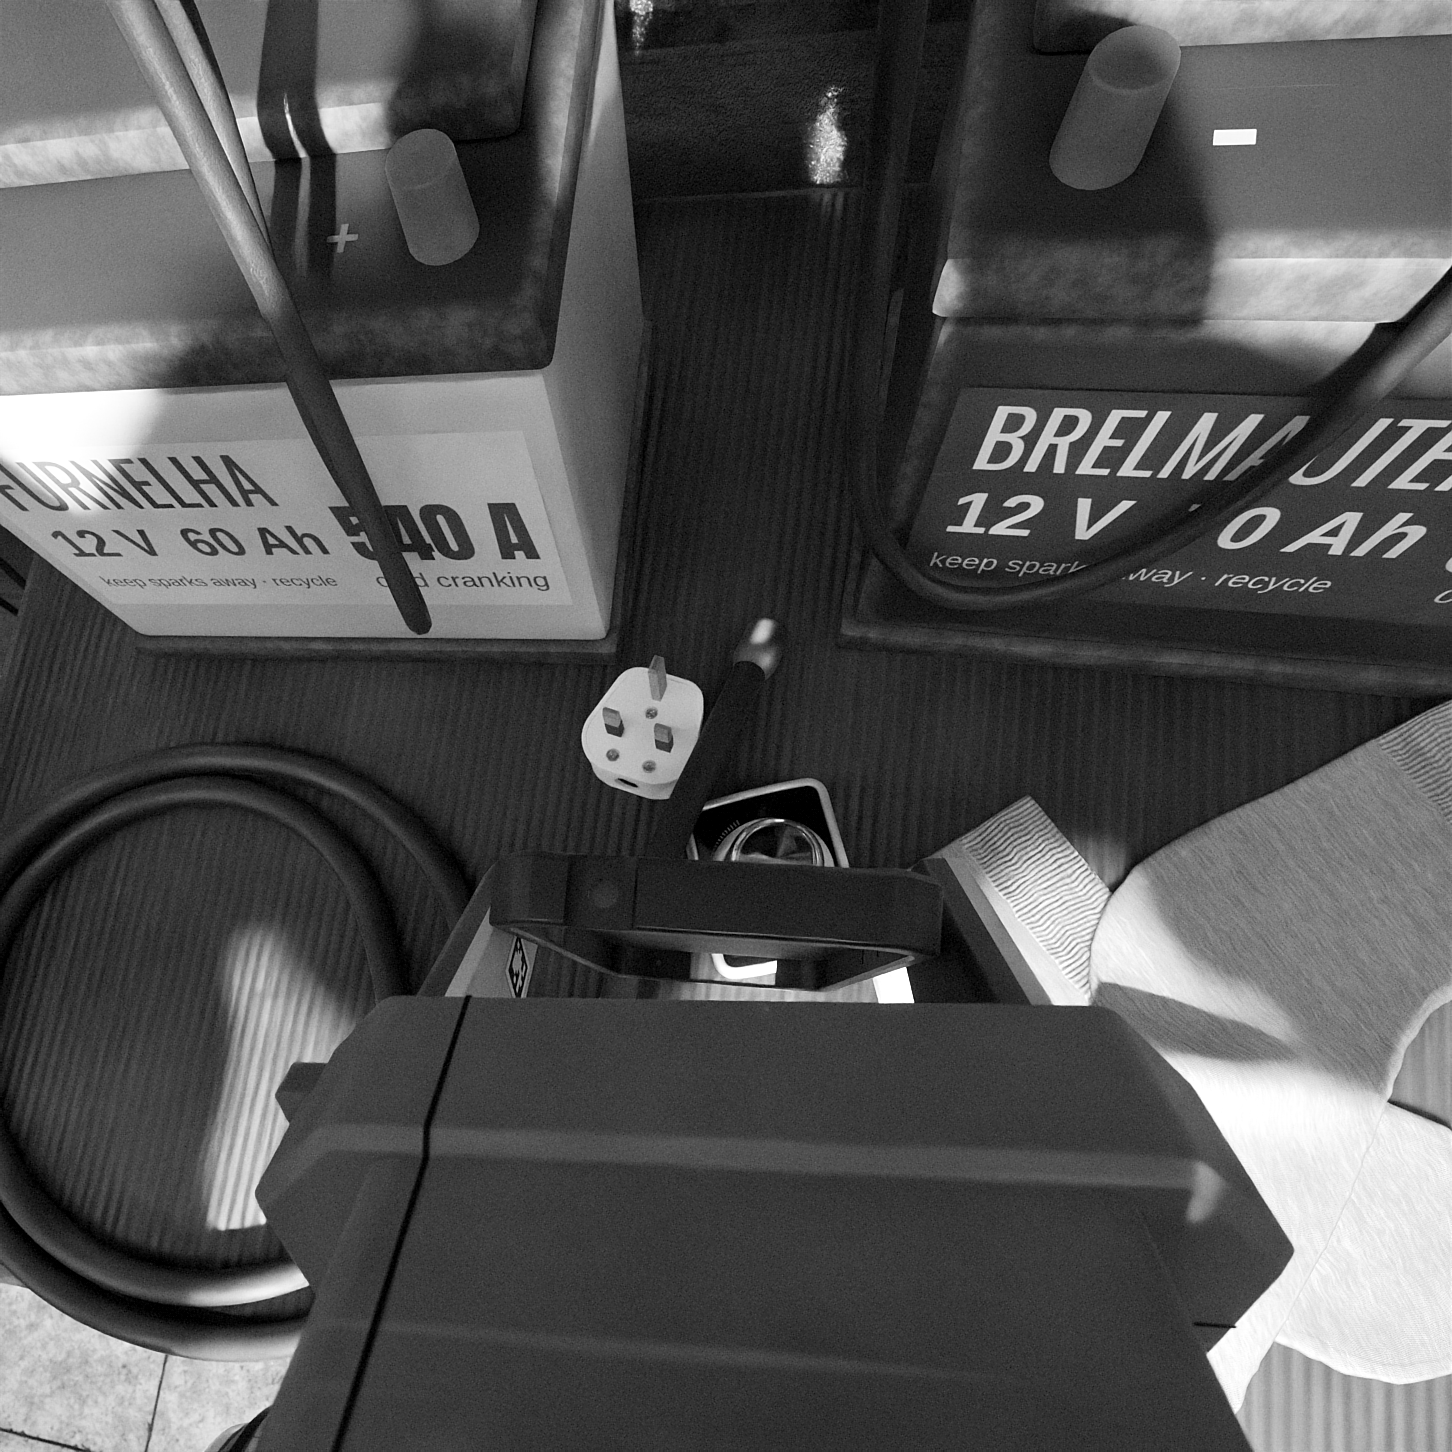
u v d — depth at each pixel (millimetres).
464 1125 85
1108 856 303
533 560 287
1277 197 166
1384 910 283
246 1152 337
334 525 279
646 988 322
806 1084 85
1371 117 166
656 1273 72
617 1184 80
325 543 290
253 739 372
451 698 359
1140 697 312
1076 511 243
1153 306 178
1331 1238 268
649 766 320
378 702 365
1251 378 193
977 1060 86
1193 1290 84
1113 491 233
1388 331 178
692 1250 74
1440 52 166
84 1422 1197
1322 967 283
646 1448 61
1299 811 293
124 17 133
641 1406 63
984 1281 69
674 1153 81
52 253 220
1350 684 293
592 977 326
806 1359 65
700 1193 79
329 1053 339
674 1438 61
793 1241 74
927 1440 60
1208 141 171
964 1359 64
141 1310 325
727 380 366
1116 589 273
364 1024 104
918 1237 73
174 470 260
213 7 210
